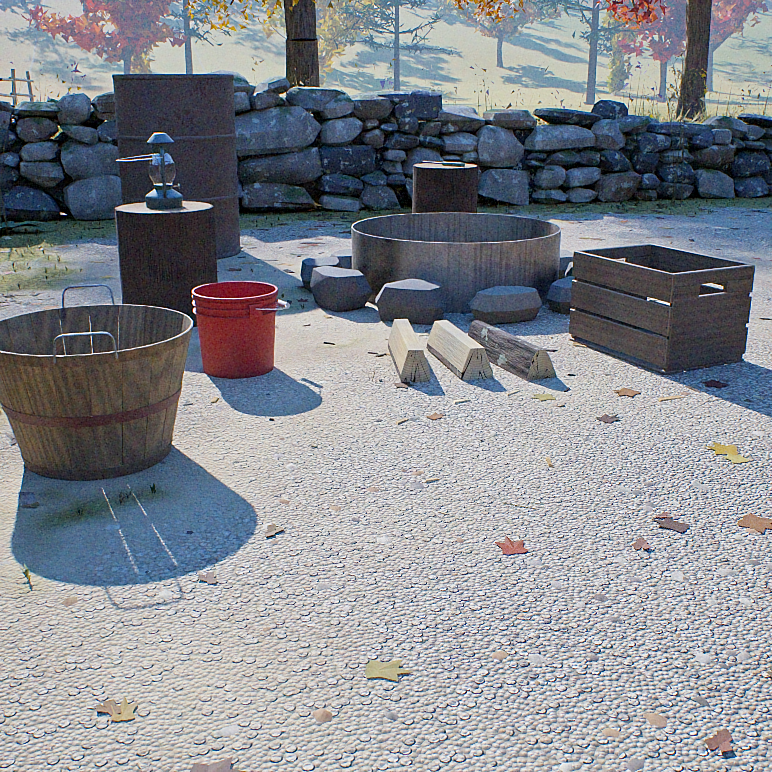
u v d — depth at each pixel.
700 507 1.944
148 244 3.234
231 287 2.919
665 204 6.676
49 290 3.942
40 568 1.698
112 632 1.502
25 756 1.224
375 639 1.485
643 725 1.286
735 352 2.929
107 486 2.042
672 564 1.715
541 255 3.632
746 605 1.580
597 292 3.026
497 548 1.774
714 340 2.873
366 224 4.083
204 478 2.084
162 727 1.281
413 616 1.549
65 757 1.223
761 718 1.299
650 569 1.698
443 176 4.843
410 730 1.277
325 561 1.726
